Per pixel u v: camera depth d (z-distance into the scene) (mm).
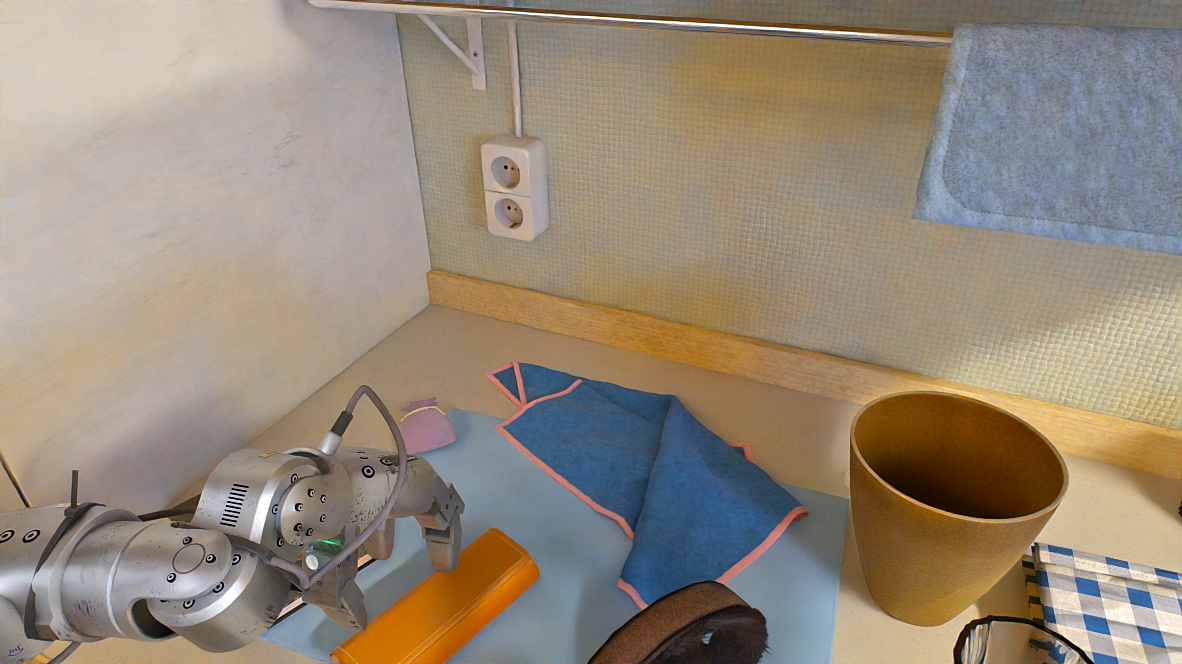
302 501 399
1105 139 462
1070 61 455
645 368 934
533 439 810
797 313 861
